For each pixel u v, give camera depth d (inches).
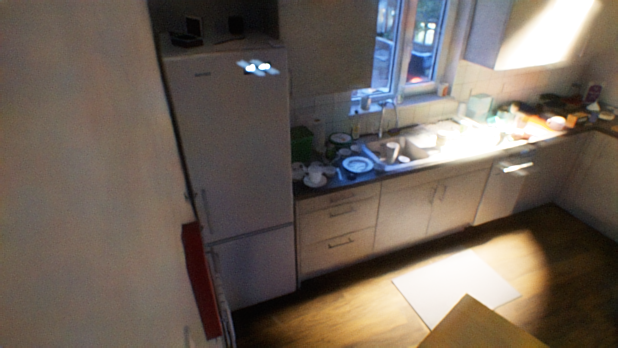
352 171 89.78
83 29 12.27
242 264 85.32
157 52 67.45
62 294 6.41
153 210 19.60
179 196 43.35
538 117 117.41
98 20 15.34
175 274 23.32
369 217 96.31
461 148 100.23
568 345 85.89
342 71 80.91
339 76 81.28
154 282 15.43
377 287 101.26
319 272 104.53
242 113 65.43
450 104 115.73
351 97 100.07
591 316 92.67
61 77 8.88
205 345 35.12
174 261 24.27
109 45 16.75
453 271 105.93
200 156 66.71
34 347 5.16
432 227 109.91
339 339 87.68
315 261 97.33
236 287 88.65
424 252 112.97
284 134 71.09
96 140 10.91
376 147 105.01
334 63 79.13
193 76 58.83
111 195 11.30
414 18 99.48
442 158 95.08
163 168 30.51
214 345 50.54
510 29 93.00
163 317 15.81
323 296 98.74
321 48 76.18
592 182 117.49
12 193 5.45
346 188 85.26
